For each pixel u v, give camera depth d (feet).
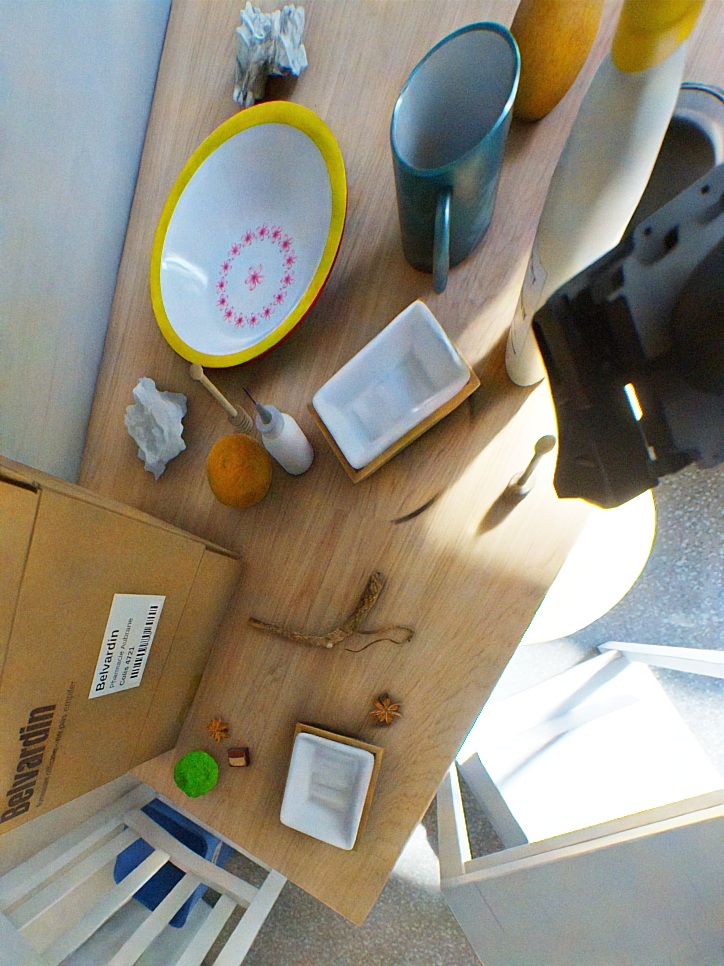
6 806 1.056
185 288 1.434
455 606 1.276
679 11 0.494
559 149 1.041
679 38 0.514
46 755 1.096
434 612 1.303
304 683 1.522
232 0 1.323
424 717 1.357
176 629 1.359
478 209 1.012
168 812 3.422
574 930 1.141
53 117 1.280
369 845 1.496
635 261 0.480
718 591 2.749
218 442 1.277
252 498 1.327
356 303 1.284
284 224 1.326
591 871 1.106
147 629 1.216
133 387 1.671
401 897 3.952
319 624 1.468
